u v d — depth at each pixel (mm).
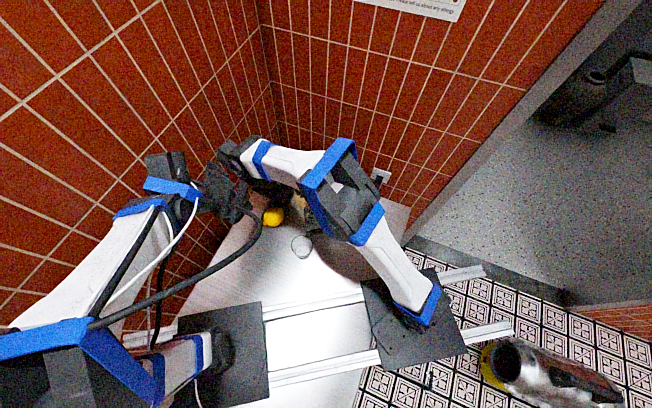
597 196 1998
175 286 221
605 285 1425
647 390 1436
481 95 757
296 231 736
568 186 2040
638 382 1453
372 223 389
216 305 646
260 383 541
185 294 1014
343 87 927
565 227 1882
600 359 1505
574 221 1903
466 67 712
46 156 438
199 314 603
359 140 1119
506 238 1845
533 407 1404
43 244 482
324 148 1264
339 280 673
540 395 1167
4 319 466
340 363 567
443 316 598
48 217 473
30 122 403
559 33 578
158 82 581
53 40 394
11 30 351
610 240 1835
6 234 425
